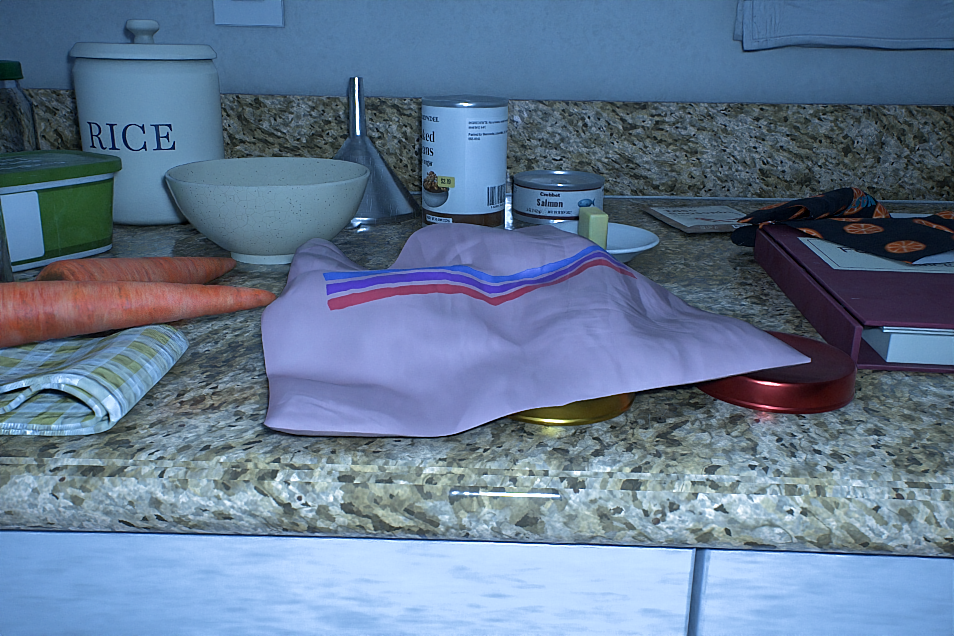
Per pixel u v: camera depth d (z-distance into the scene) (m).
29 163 0.635
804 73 0.910
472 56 0.913
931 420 0.398
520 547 0.366
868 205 0.761
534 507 0.344
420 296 0.441
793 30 0.832
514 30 0.904
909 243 0.584
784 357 0.402
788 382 0.399
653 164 0.921
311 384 0.384
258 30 0.911
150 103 0.725
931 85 0.910
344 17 0.905
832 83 0.912
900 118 0.900
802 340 0.456
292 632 0.382
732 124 0.906
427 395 0.400
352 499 0.345
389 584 0.373
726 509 0.342
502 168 0.748
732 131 0.908
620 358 0.389
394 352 0.421
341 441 0.367
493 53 0.911
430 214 0.753
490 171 0.736
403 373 0.416
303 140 0.923
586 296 0.440
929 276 0.534
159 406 0.399
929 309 0.469
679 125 0.907
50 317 0.410
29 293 0.408
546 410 0.384
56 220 0.624
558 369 0.393
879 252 0.581
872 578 0.366
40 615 0.383
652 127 0.909
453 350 0.416
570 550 0.366
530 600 0.374
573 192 0.782
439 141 0.727
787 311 0.553
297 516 0.347
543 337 0.418
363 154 0.800
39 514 0.350
